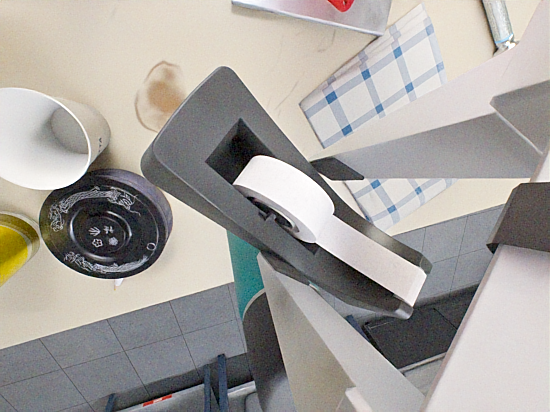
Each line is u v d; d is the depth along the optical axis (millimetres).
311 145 354
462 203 468
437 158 76
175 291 394
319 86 322
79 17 246
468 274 1787
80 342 1250
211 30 275
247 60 295
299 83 318
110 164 303
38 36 245
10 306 342
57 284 345
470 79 61
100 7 247
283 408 149
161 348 1387
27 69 252
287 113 329
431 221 467
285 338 77
